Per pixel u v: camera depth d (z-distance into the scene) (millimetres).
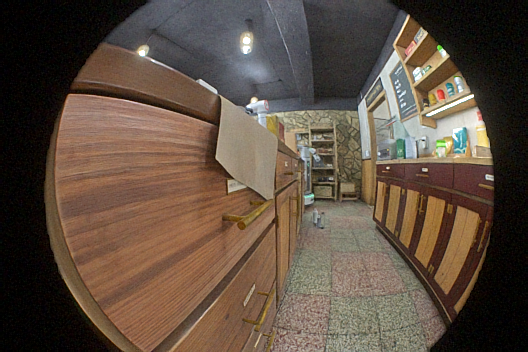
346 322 510
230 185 217
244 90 3011
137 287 67
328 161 3562
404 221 922
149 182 93
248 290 275
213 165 177
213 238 177
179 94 106
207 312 144
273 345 439
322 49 1489
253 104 1385
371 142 2559
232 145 203
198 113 139
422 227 649
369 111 2424
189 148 135
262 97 3466
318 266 1088
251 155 271
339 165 3500
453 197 353
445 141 547
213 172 178
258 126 306
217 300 170
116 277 52
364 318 495
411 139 852
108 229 55
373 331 383
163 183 107
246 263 271
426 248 559
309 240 1566
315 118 3468
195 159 145
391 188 1210
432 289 359
